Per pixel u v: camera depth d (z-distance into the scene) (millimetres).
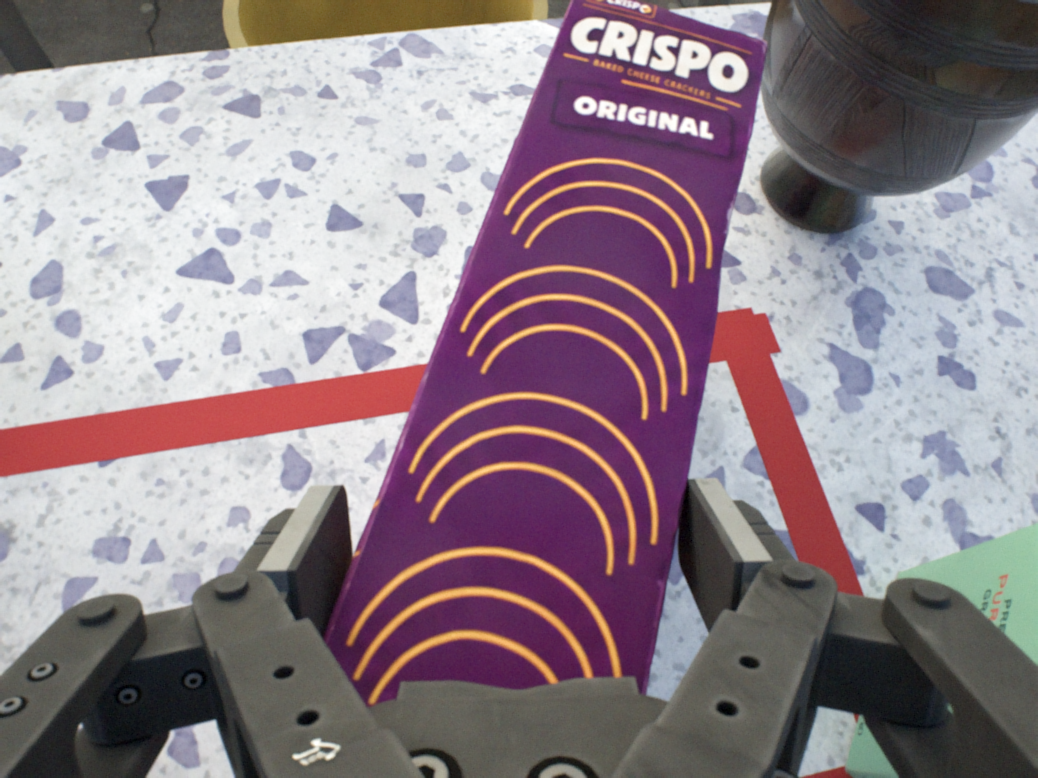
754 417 331
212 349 329
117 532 290
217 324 335
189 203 365
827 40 271
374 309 344
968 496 321
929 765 97
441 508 139
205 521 294
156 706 102
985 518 316
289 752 70
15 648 268
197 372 324
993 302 370
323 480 305
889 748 103
